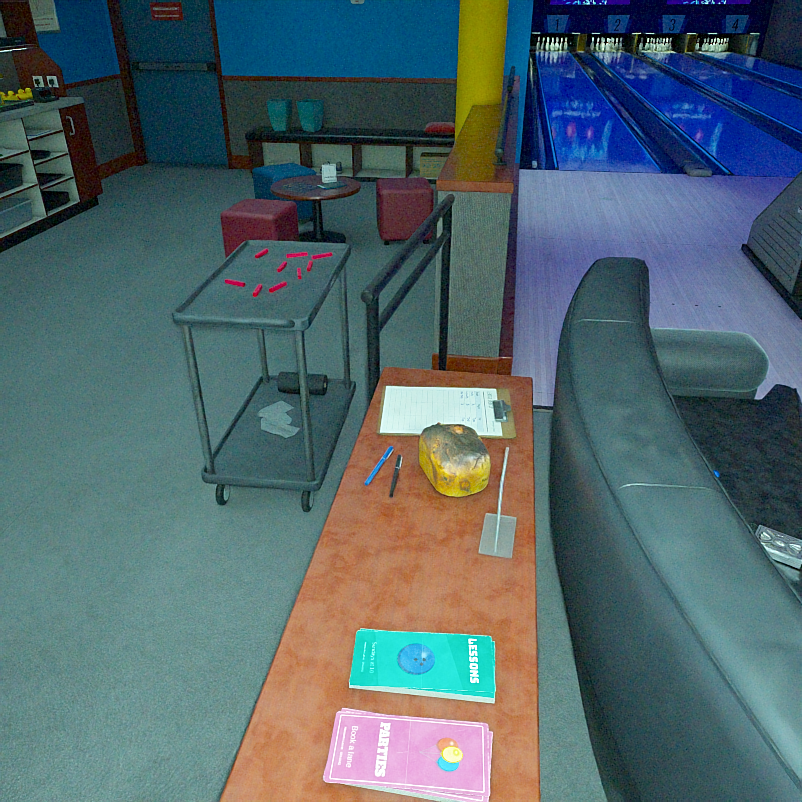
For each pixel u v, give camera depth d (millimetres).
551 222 5687
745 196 6393
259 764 903
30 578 2235
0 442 2918
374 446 1538
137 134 7523
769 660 853
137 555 2325
